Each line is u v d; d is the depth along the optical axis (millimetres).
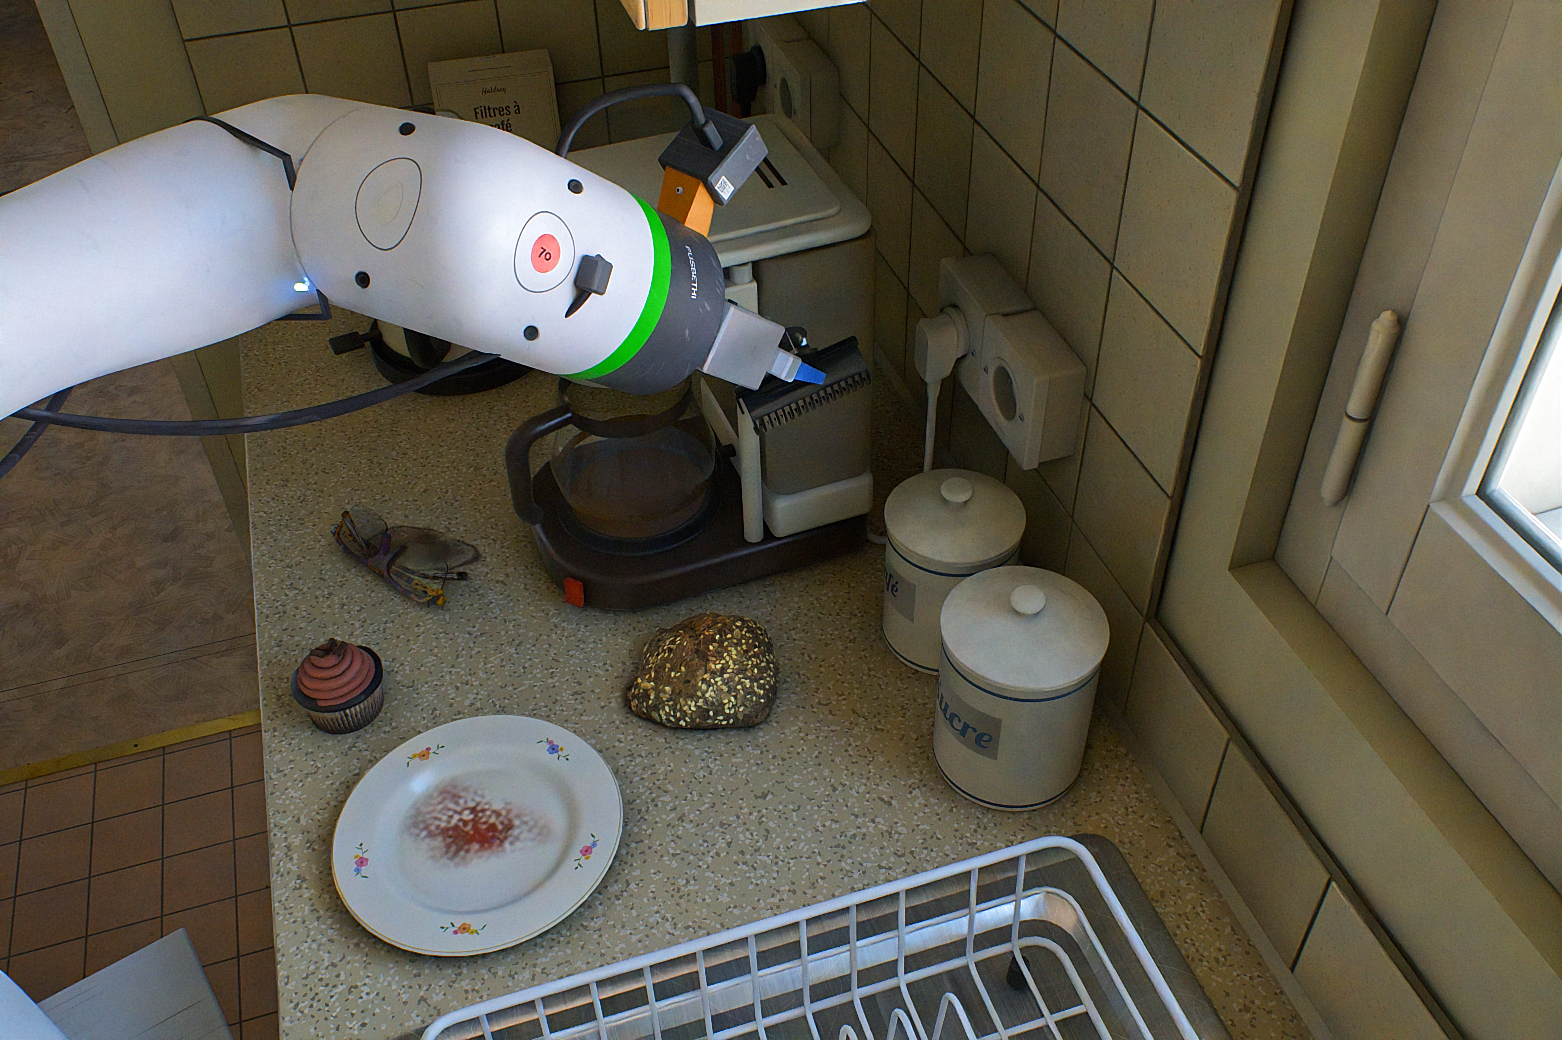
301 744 1027
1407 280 689
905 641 1054
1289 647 809
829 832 959
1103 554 991
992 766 939
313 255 671
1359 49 642
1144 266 847
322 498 1233
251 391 1353
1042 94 926
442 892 924
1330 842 813
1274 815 843
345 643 1016
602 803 961
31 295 605
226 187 662
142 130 1498
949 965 858
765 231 946
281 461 1272
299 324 1438
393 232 626
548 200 643
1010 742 918
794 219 949
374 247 637
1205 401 838
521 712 1045
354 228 643
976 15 996
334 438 1296
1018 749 922
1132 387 895
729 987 872
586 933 905
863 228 956
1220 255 766
